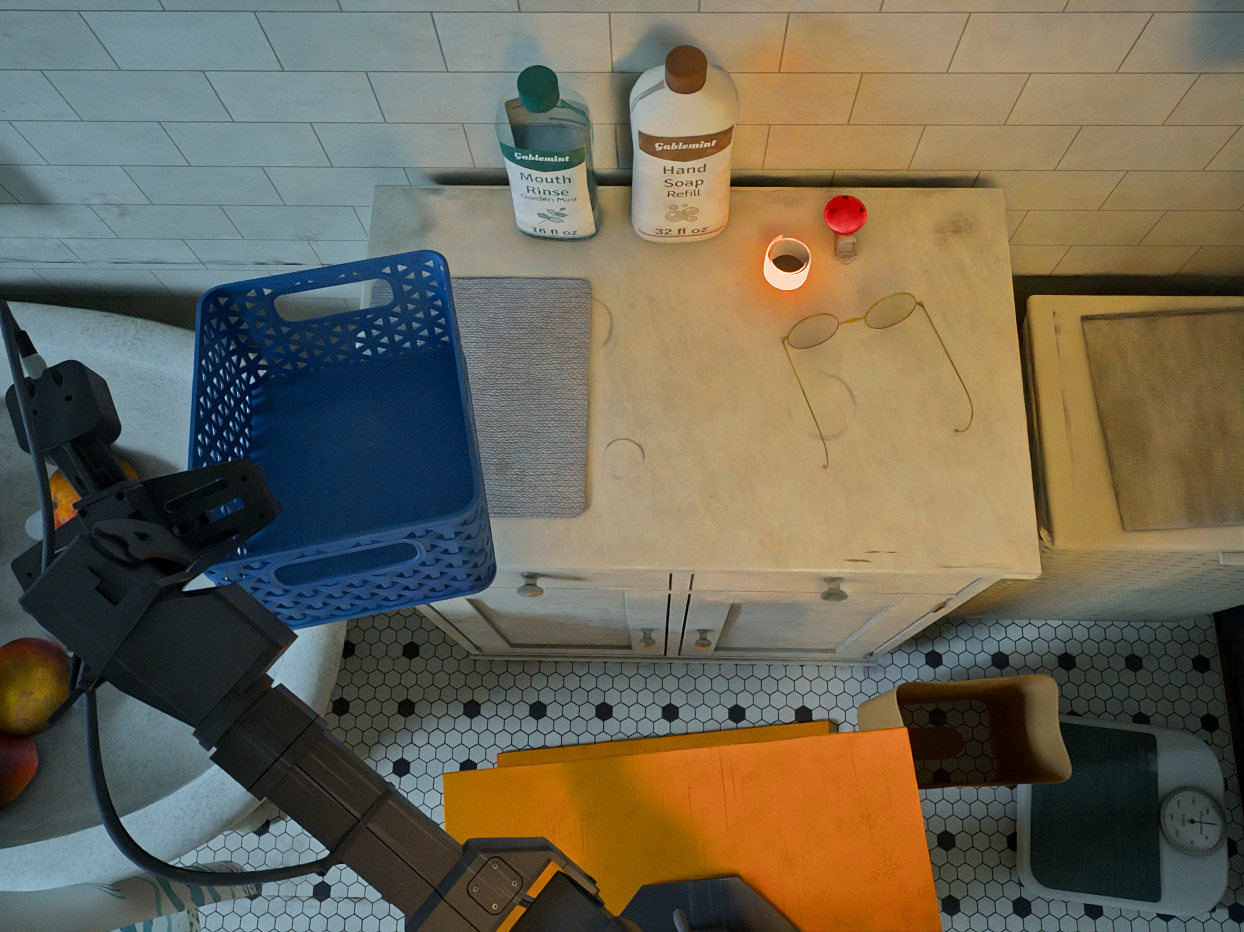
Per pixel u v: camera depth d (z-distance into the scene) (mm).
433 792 1696
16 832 1408
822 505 1001
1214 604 1570
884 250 1082
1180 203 1180
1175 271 1329
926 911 923
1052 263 1315
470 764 1708
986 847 1654
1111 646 1745
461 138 1089
